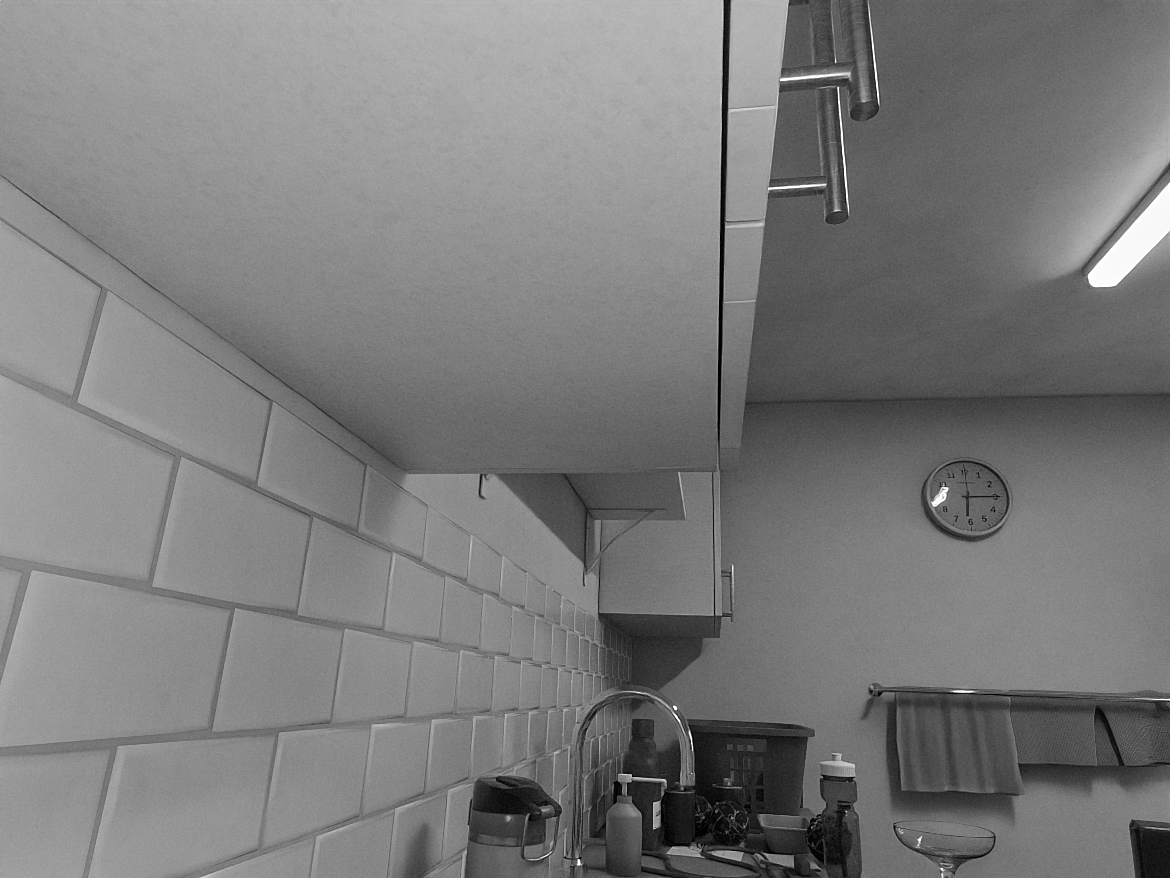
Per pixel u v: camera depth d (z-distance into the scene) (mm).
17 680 324
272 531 515
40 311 338
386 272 391
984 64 1404
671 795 1846
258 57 259
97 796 366
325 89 272
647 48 249
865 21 314
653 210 332
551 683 1398
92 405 367
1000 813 2476
